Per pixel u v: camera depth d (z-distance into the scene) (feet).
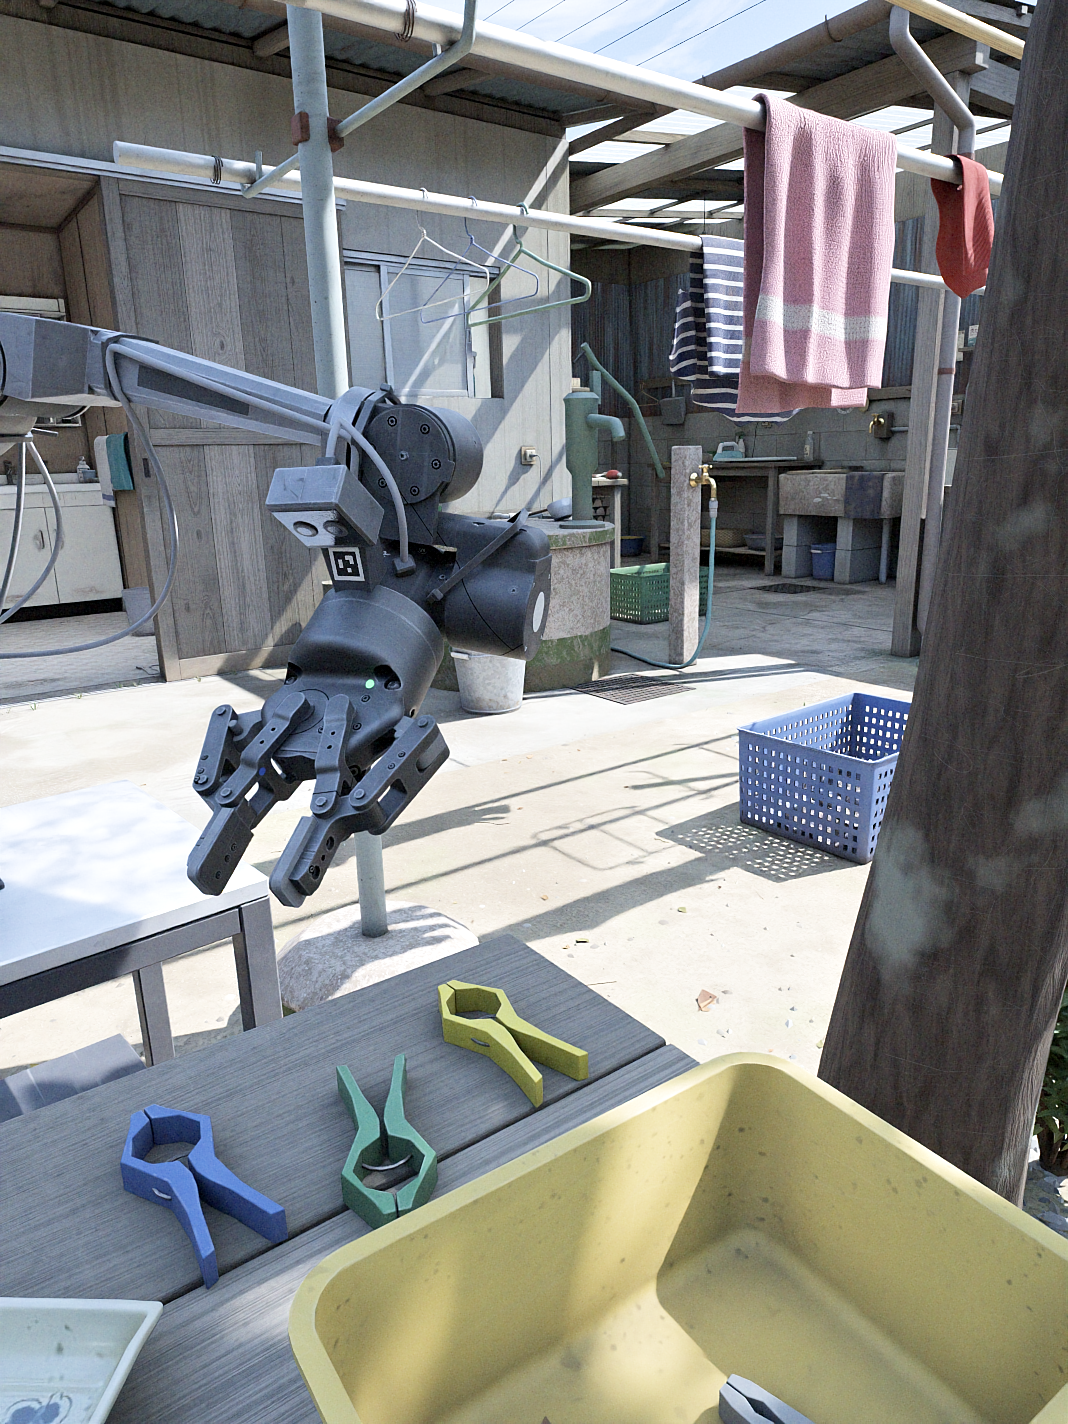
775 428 23.374
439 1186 1.379
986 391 2.031
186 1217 1.282
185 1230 1.302
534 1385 1.068
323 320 4.062
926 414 12.269
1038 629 2.050
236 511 12.740
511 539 1.667
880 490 19.181
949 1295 1.032
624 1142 1.131
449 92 13.534
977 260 5.094
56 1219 1.334
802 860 6.693
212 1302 1.196
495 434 15.059
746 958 5.412
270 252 12.330
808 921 5.822
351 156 12.816
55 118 10.739
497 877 6.533
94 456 19.004
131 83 11.113
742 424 7.236
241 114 11.891
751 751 7.145
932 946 2.371
